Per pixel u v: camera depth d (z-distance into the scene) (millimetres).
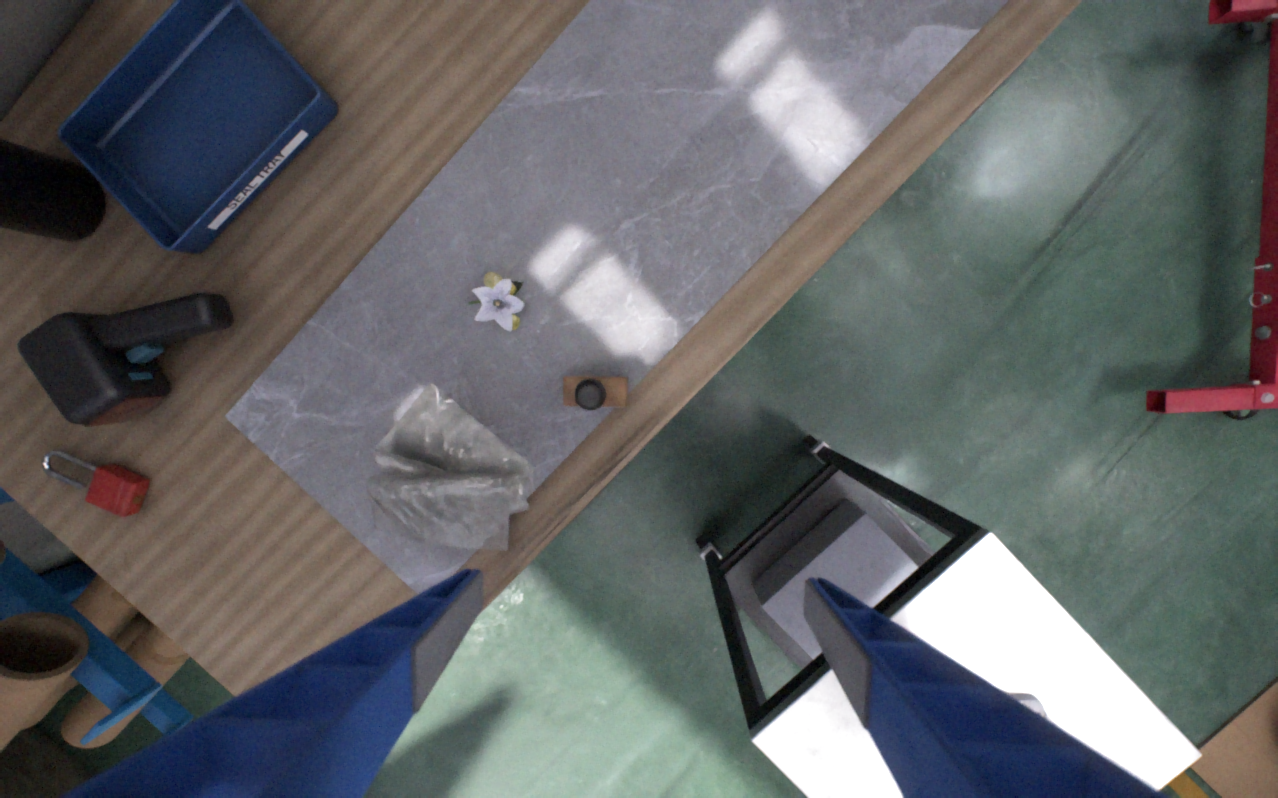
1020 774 79
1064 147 1202
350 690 97
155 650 958
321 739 78
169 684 1389
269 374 507
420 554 519
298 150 483
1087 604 1297
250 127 485
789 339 1260
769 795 1368
